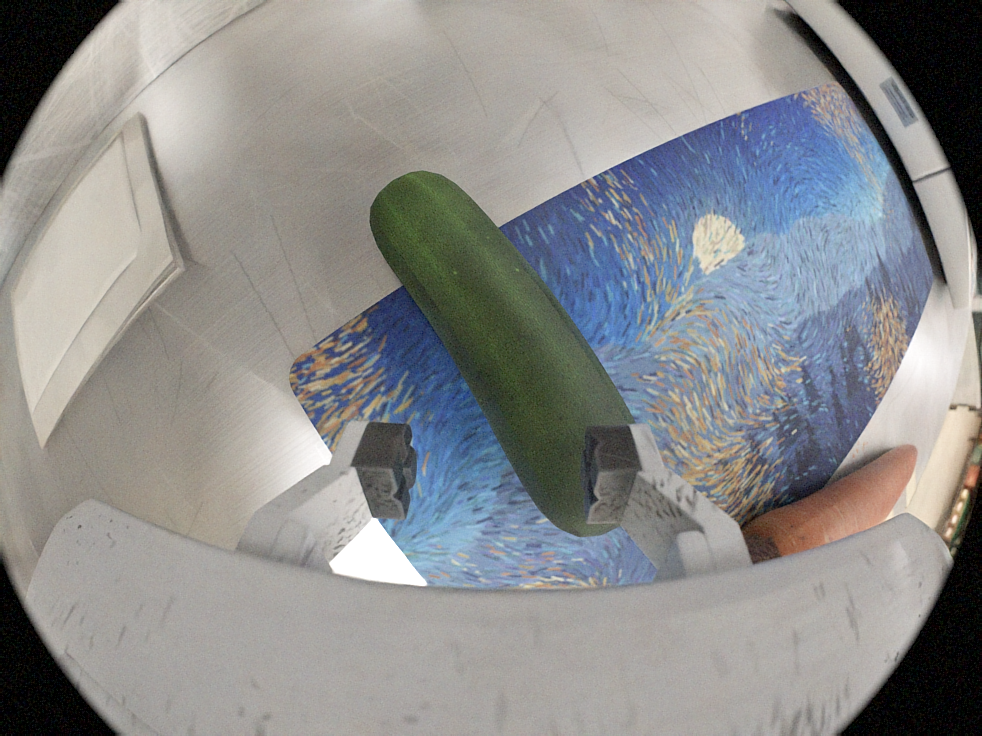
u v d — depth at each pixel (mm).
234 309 169
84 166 160
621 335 176
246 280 170
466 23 175
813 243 184
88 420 163
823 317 184
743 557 55
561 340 130
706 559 56
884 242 191
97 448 163
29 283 149
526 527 174
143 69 144
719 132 181
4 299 153
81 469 162
